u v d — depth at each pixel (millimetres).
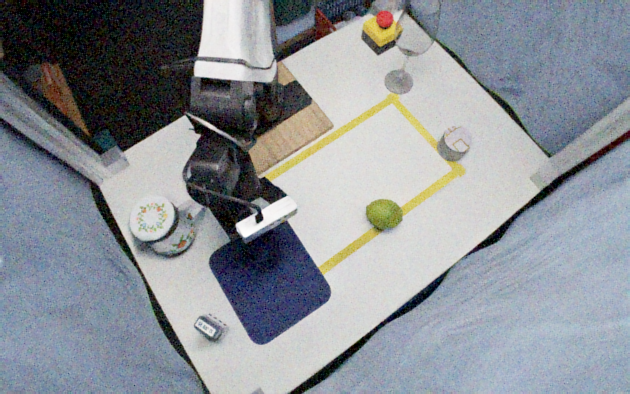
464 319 334
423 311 549
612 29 506
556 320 193
